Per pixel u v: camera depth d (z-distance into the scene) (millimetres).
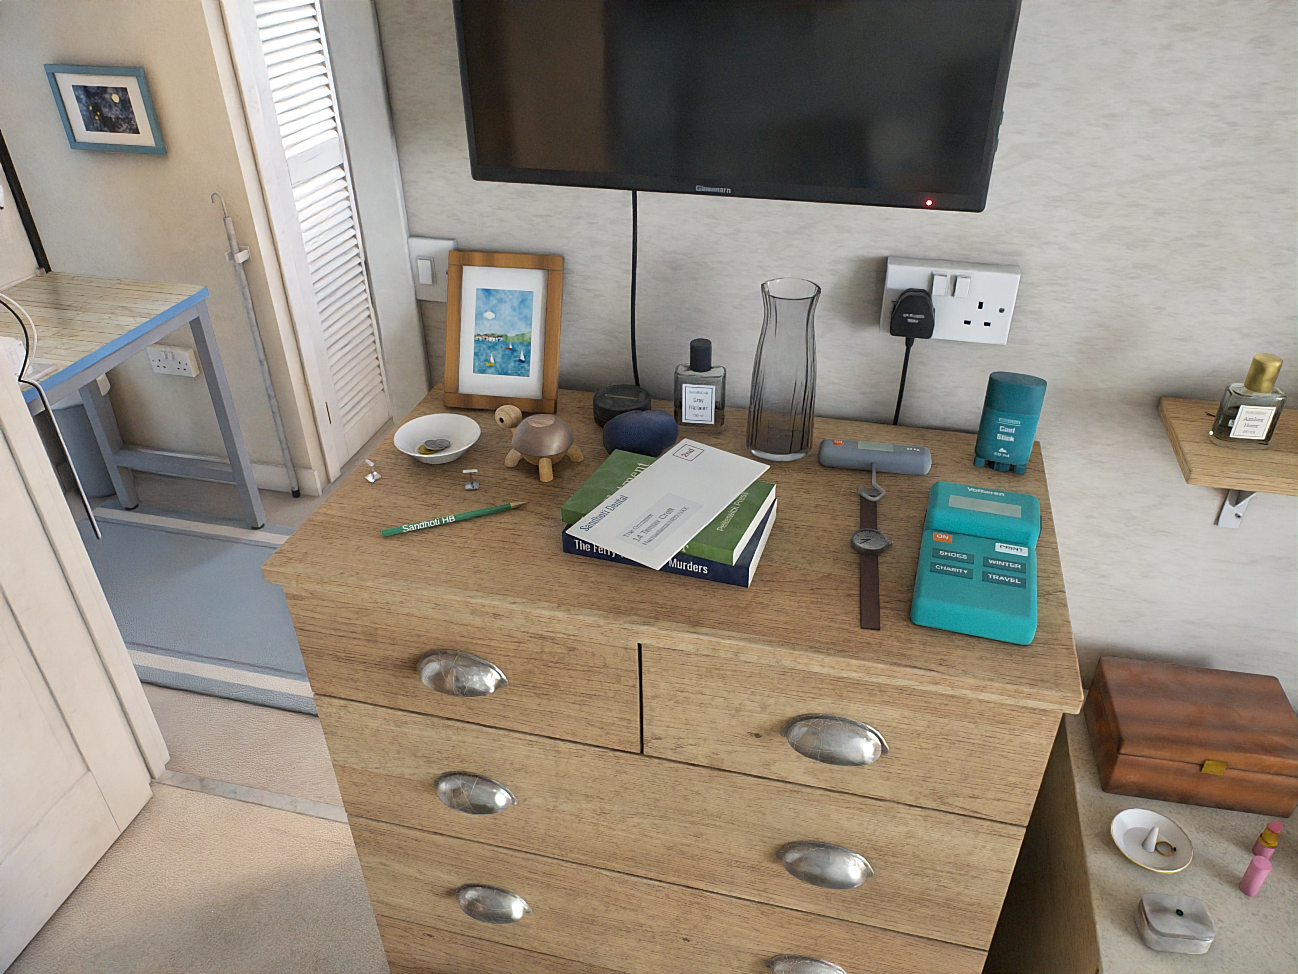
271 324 2881
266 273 2791
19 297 2562
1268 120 966
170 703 2404
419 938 1329
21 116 2706
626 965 1240
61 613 1838
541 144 1029
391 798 1168
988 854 971
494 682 996
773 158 979
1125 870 1126
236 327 2918
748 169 990
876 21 891
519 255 1223
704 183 1010
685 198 1151
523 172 1051
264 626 2637
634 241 1099
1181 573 1257
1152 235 1048
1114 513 1234
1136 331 1107
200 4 2409
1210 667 1323
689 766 1009
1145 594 1286
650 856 1106
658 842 1089
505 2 961
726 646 890
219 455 3219
